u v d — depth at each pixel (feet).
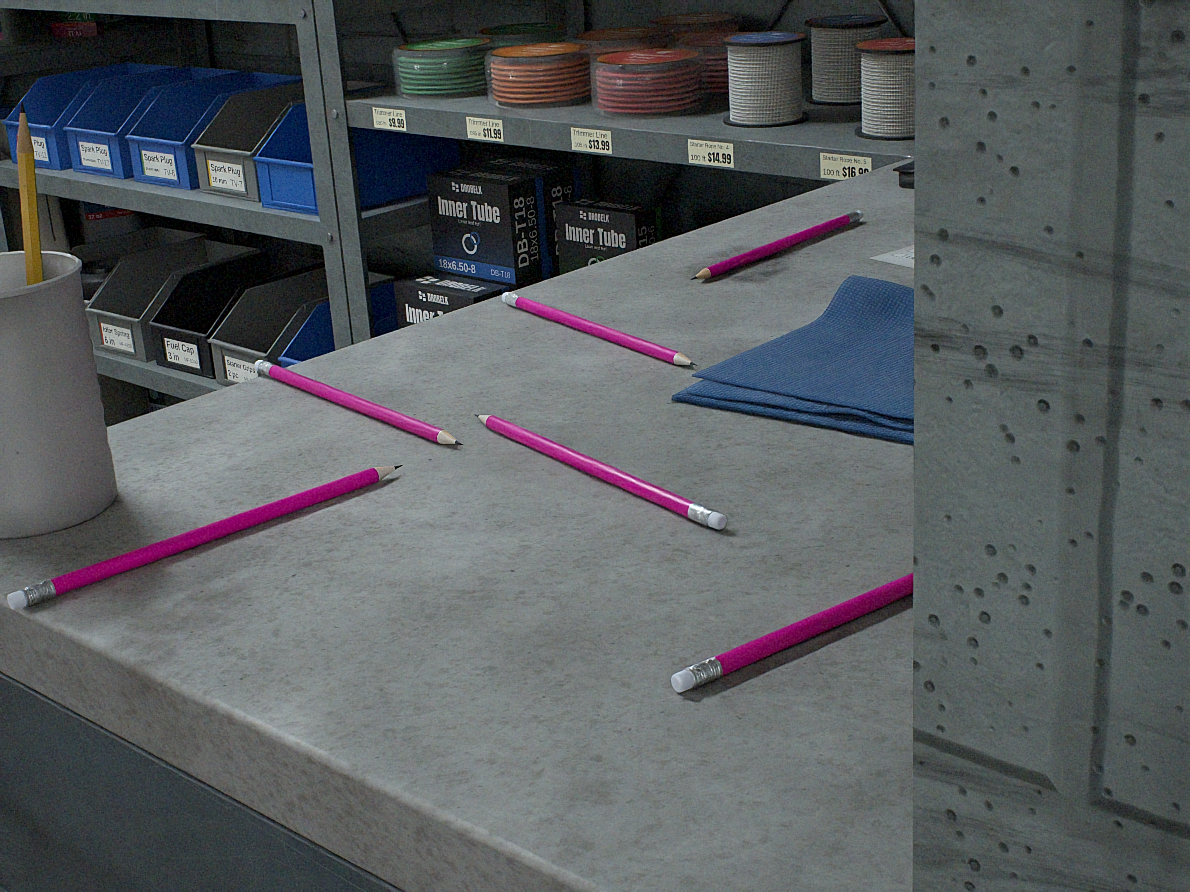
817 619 1.975
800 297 3.315
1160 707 0.893
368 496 2.479
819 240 3.725
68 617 2.156
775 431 2.628
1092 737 0.928
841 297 3.087
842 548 2.209
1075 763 0.941
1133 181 0.816
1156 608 0.877
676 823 1.639
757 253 3.577
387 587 2.182
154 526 2.422
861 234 3.753
